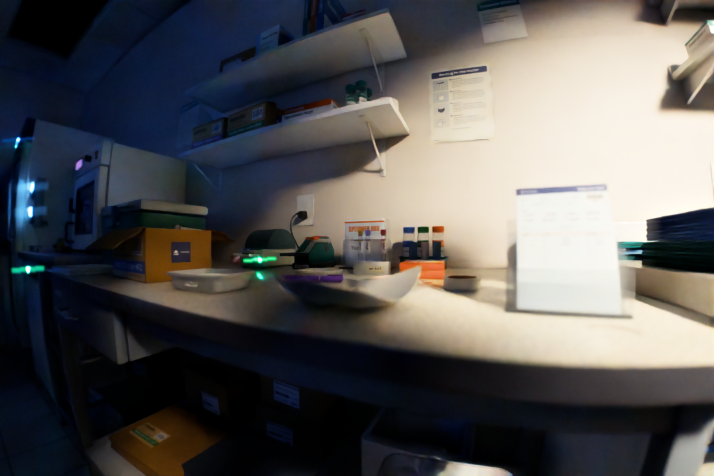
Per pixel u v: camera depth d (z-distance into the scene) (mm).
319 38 814
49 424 904
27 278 1126
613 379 138
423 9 897
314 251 818
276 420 819
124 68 1894
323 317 275
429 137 895
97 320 440
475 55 831
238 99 1173
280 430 814
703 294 200
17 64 1533
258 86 1080
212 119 1216
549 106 747
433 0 882
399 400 228
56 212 1409
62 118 2132
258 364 291
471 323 247
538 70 755
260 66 944
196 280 399
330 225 1039
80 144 1528
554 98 741
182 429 803
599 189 269
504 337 204
